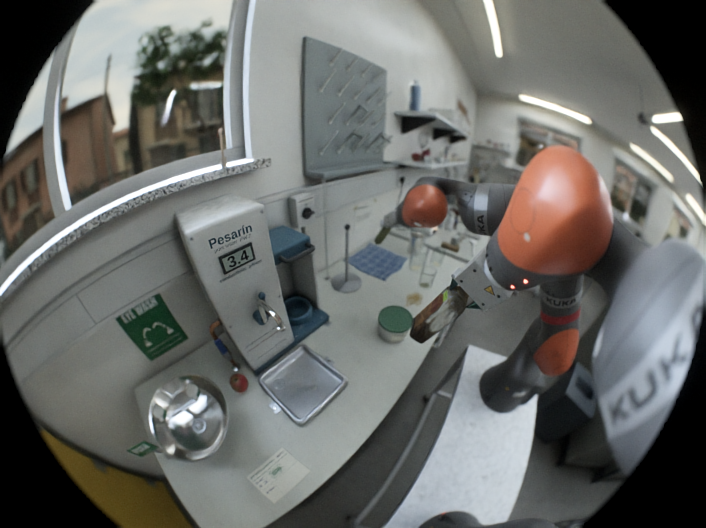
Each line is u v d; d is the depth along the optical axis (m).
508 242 0.195
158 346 0.480
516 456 0.323
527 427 0.408
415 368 0.610
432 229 1.439
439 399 1.197
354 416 0.474
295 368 0.603
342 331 0.754
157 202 0.401
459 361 0.870
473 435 0.462
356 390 0.549
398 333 0.664
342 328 0.767
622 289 0.053
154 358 0.467
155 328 0.467
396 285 0.991
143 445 0.159
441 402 1.173
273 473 0.299
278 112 0.592
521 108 2.608
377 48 0.765
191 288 0.567
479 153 3.744
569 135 2.114
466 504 0.229
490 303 0.307
